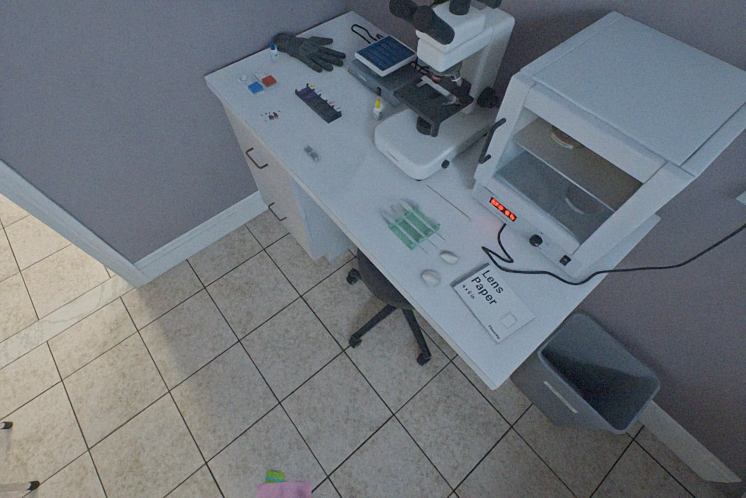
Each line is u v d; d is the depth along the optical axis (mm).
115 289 1588
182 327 1502
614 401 1162
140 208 1336
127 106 1070
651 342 1086
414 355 1442
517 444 1286
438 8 693
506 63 939
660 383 1045
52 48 873
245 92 1079
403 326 1501
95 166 1128
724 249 782
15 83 872
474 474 1242
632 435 1299
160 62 1047
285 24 1215
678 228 833
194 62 1108
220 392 1376
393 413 1339
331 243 1531
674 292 933
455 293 757
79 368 1423
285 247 1691
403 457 1268
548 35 817
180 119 1203
